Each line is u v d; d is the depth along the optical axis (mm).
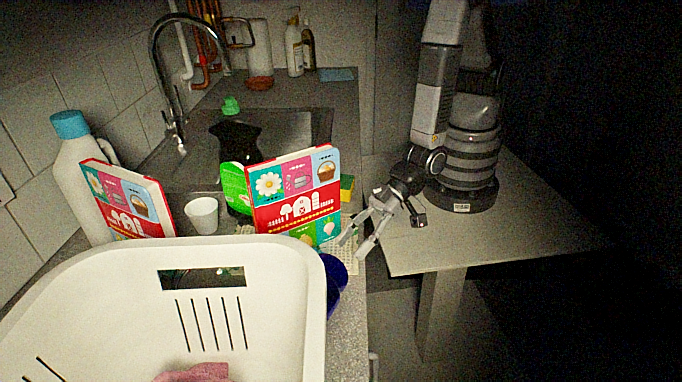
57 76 755
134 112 1011
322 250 722
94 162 631
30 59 705
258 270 470
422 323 1397
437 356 1443
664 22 1636
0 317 622
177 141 1112
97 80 869
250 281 476
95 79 863
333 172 661
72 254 742
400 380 1405
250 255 460
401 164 646
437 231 931
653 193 1766
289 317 479
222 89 1540
